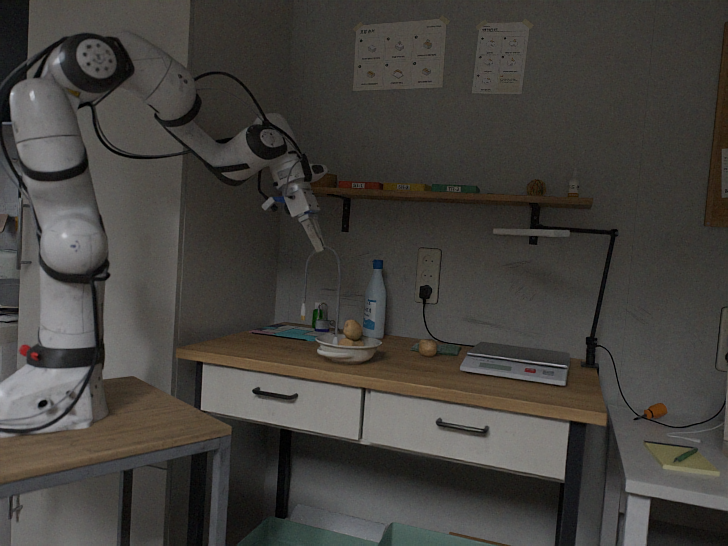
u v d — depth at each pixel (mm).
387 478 1908
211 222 1623
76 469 928
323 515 1817
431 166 1826
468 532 1824
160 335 1525
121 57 1071
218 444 1108
